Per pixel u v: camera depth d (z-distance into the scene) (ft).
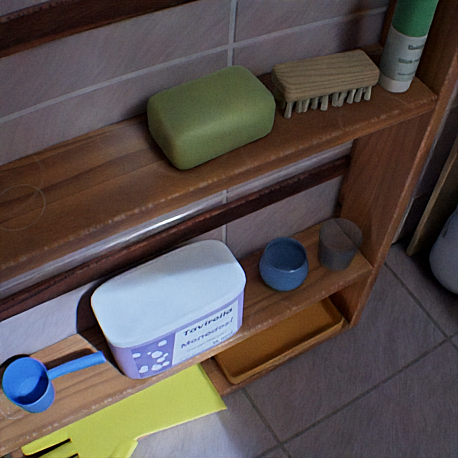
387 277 3.235
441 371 2.902
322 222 2.613
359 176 2.324
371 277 2.571
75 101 1.321
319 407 2.660
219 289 1.906
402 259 3.336
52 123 1.319
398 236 3.362
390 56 1.643
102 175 1.326
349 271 2.465
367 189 2.311
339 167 2.309
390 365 2.877
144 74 1.411
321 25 1.693
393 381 2.820
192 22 1.385
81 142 1.381
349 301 2.830
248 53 1.591
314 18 1.649
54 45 1.167
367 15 1.782
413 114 1.750
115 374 1.957
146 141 1.424
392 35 1.599
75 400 1.852
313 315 2.906
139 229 1.857
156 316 1.792
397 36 1.585
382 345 2.946
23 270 1.159
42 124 1.299
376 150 2.158
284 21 1.584
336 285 2.408
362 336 2.961
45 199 1.246
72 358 1.955
